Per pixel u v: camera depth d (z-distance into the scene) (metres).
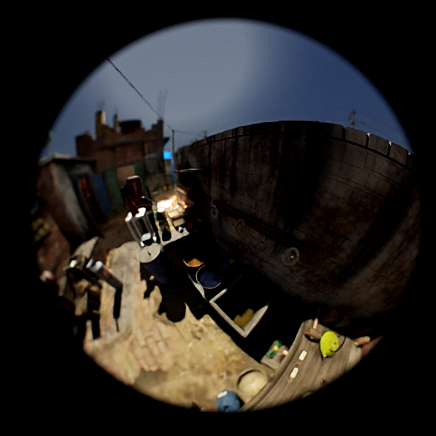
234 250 1.100
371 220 0.155
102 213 1.967
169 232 1.059
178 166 1.151
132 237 1.852
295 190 0.447
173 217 1.293
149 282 1.072
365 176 0.147
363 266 0.181
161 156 3.406
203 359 0.335
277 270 0.701
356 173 0.180
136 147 2.432
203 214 1.399
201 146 0.926
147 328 0.483
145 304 0.753
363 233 0.195
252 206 0.714
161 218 1.256
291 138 0.351
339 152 0.210
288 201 0.498
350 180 0.213
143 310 0.670
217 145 0.752
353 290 0.205
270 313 0.846
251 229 0.798
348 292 0.233
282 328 0.626
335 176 0.267
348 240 0.265
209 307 0.943
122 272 1.019
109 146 1.518
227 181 0.823
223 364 0.299
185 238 1.070
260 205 0.660
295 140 0.342
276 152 0.447
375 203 0.130
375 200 0.128
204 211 1.343
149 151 2.923
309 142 0.296
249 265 0.976
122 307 0.549
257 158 0.549
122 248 1.470
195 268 0.926
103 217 1.997
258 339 0.557
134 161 2.639
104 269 0.598
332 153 0.238
